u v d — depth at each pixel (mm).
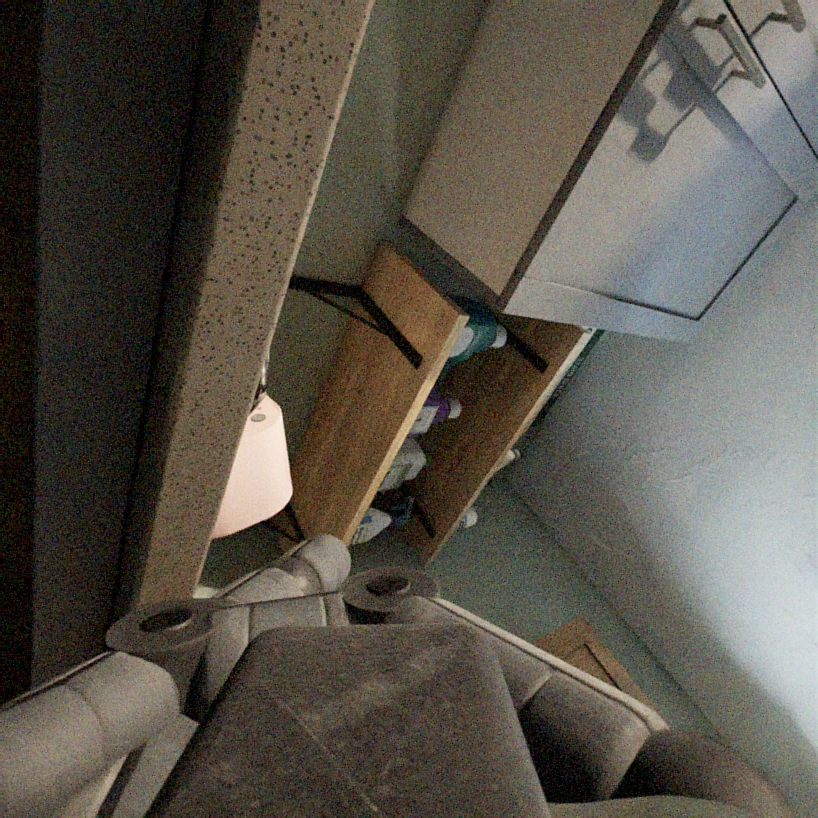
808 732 1207
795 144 814
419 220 811
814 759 1199
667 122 617
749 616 1300
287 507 1152
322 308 890
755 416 1281
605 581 1614
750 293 1285
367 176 768
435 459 1288
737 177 798
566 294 737
